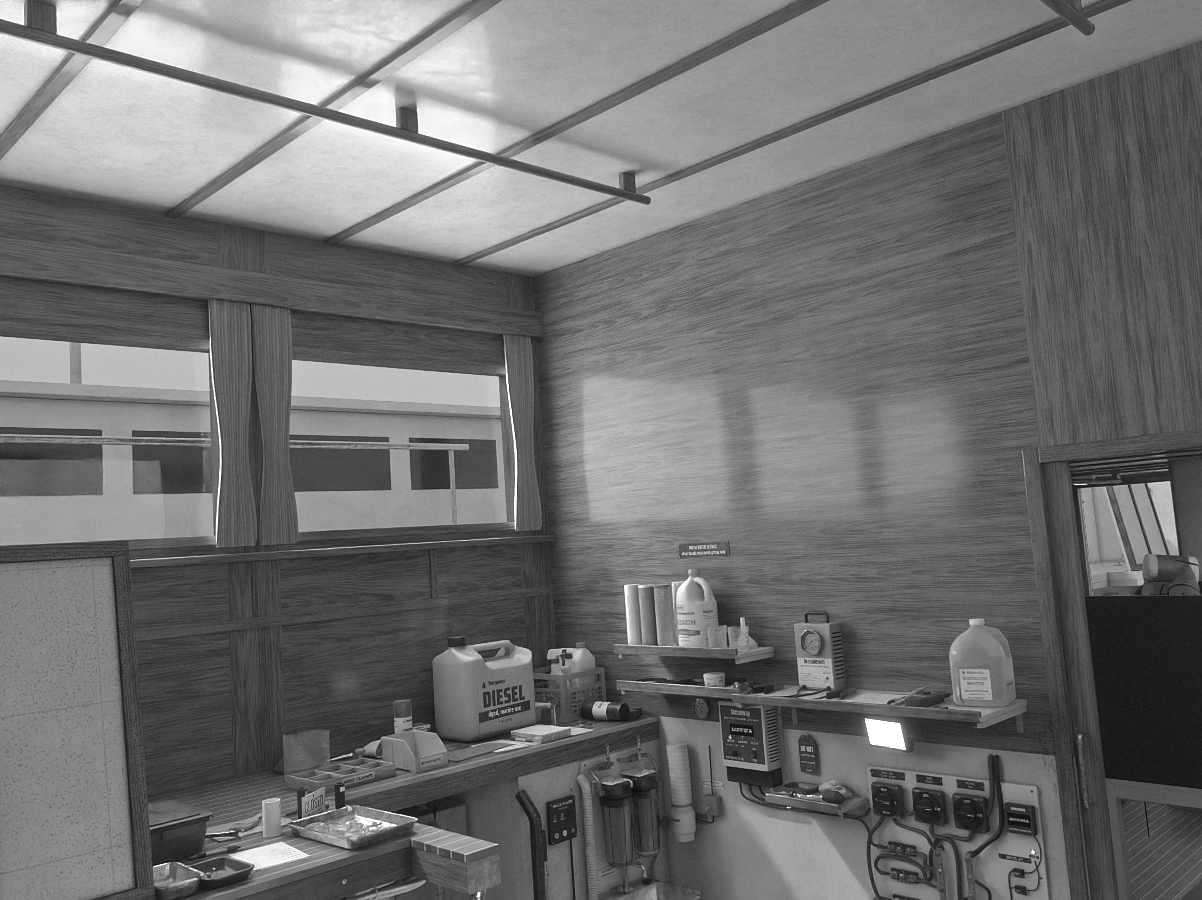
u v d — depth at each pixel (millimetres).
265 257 3862
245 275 3743
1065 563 3053
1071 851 2996
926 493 3360
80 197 3405
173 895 2261
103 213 3464
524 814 3652
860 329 3549
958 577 3275
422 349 4316
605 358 4448
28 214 3298
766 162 3514
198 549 3553
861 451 3536
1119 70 2958
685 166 3500
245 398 3700
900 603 3419
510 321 4611
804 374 3711
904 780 3380
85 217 3421
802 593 3697
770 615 3795
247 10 2326
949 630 3293
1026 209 3143
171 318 3584
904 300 3432
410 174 3400
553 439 4679
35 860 2115
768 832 3781
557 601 4636
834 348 3623
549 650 4322
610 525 4404
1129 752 3718
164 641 3436
